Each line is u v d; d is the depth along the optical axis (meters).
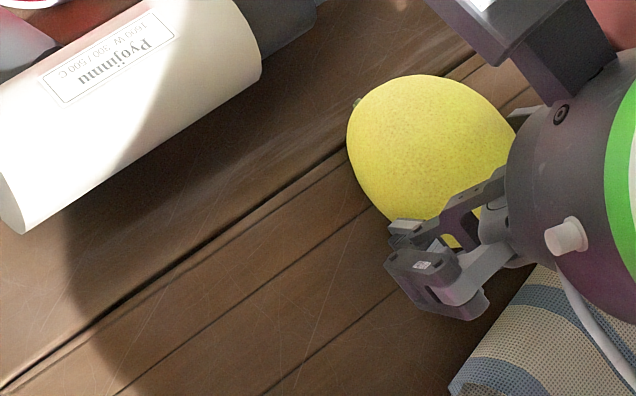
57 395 0.575
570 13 0.429
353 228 0.631
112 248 0.621
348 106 0.676
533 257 0.484
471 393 0.573
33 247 0.621
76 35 0.702
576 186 0.405
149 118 0.611
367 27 0.709
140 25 0.622
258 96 0.679
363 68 0.692
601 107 0.405
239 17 0.632
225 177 0.647
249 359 0.587
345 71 0.690
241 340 0.593
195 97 0.623
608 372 0.571
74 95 0.595
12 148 0.580
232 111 0.673
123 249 0.621
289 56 0.696
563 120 0.425
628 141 0.376
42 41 0.638
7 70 0.632
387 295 0.609
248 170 0.650
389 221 0.634
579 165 0.405
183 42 0.620
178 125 0.627
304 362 0.587
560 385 0.556
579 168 0.404
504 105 0.678
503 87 0.686
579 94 0.426
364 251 0.623
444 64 0.694
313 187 0.645
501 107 0.677
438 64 0.694
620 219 0.377
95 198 0.638
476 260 0.496
